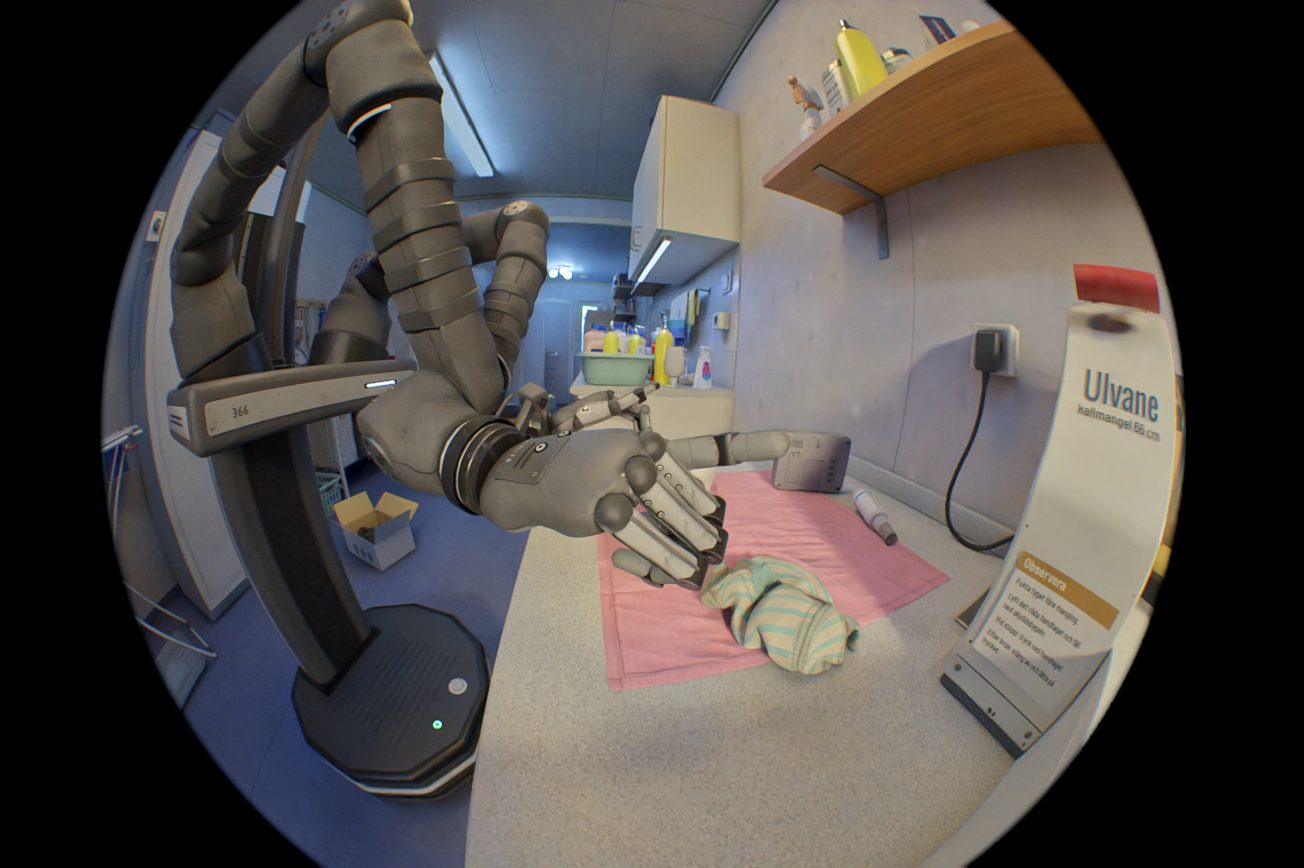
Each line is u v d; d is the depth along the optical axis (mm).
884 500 439
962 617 164
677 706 148
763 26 523
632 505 133
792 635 162
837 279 586
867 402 531
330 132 733
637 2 500
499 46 658
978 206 225
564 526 128
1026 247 169
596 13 555
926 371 391
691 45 739
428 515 1709
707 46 734
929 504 368
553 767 102
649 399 1096
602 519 121
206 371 122
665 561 133
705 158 923
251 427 182
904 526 349
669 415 1122
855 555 297
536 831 63
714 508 163
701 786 95
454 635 672
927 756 68
